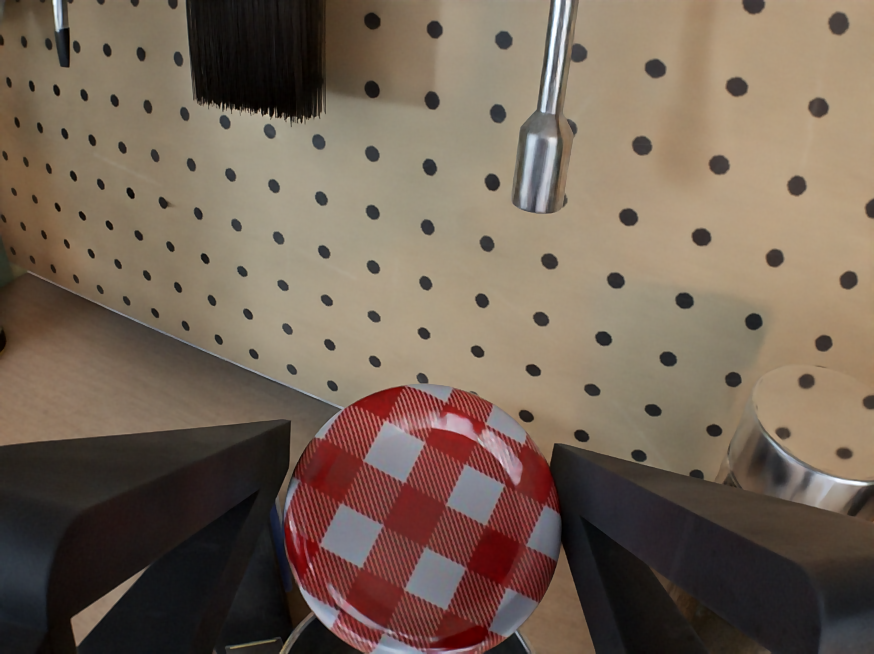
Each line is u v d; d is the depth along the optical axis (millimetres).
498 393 304
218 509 90
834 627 52
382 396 113
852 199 195
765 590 61
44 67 339
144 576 91
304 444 357
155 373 397
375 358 329
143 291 394
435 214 272
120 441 83
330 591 101
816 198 201
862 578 55
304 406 381
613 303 255
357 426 110
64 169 374
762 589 61
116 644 81
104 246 391
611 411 280
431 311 298
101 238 389
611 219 238
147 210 355
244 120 293
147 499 67
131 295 402
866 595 53
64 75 334
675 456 276
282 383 397
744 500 83
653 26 199
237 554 101
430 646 101
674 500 82
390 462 110
